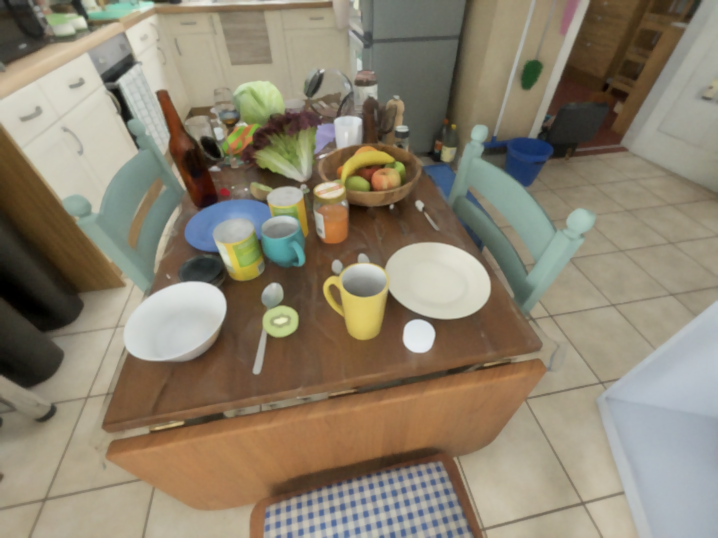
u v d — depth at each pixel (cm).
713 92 206.5
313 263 68.6
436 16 198.7
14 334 114.7
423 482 62.6
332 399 51.2
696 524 93.1
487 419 65.3
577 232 57.4
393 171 79.0
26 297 130.9
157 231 89.8
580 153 267.0
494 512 98.2
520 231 73.4
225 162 100.9
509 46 195.5
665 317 149.0
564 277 167.5
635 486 97.3
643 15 326.6
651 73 259.6
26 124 118.4
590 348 137.8
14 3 132.6
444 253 68.3
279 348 54.1
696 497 97.7
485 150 234.4
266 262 68.9
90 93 158.5
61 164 133.5
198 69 288.9
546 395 123.7
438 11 197.1
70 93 144.2
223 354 53.4
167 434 47.6
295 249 60.8
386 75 216.5
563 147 255.4
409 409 54.1
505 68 204.1
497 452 109.8
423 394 51.7
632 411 115.8
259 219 78.4
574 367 131.7
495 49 195.2
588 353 136.2
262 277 65.8
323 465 65.1
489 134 234.2
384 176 77.3
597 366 131.9
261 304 60.8
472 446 76.5
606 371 130.4
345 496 61.1
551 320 148.3
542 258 64.2
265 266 68.1
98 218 64.2
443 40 208.6
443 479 63.2
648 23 318.9
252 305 60.6
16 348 115.5
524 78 205.0
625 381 107.1
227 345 54.6
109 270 156.1
